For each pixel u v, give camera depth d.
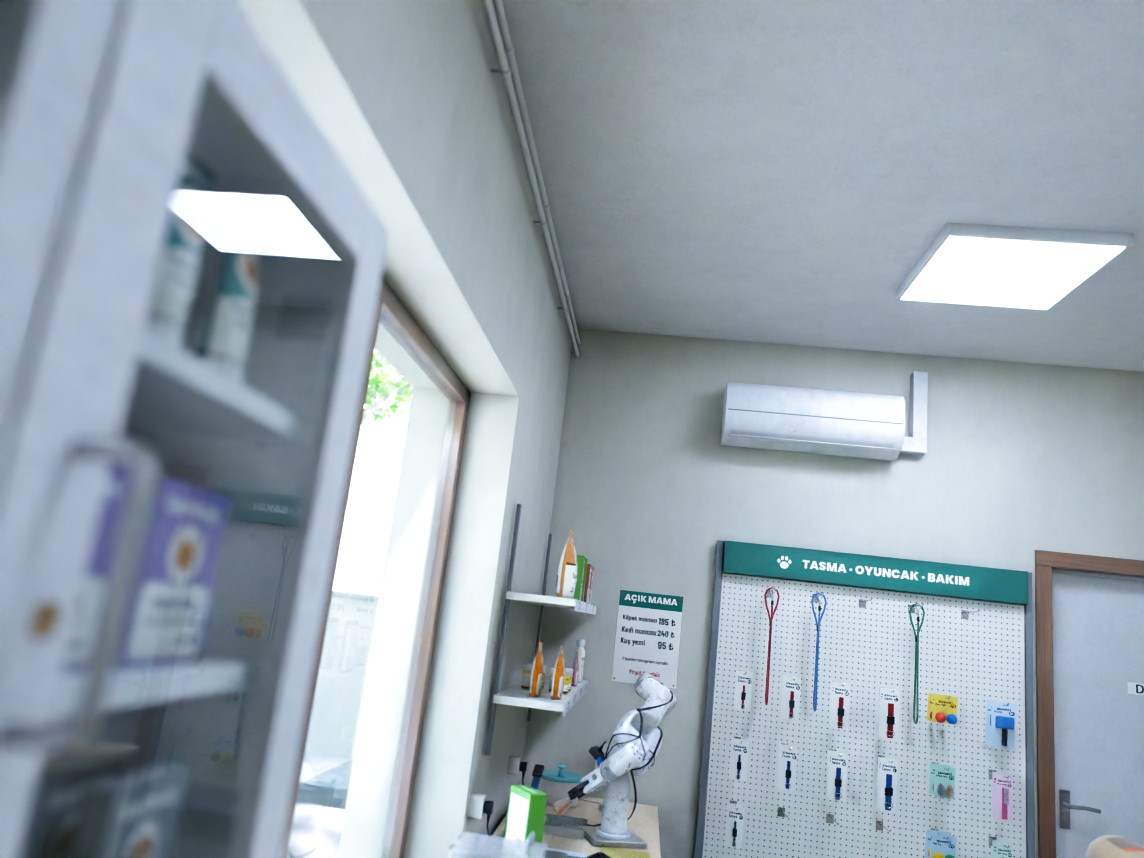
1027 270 3.012
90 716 0.357
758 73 2.191
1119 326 3.504
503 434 2.844
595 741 3.816
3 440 0.346
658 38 2.104
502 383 2.728
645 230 3.137
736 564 3.873
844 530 3.936
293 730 0.666
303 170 0.595
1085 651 3.792
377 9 1.304
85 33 0.372
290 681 0.651
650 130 2.499
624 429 4.143
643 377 4.197
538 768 3.257
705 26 2.043
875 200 2.743
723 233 3.090
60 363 0.369
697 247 3.227
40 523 0.366
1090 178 2.485
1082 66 2.031
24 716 0.372
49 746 0.354
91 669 0.360
